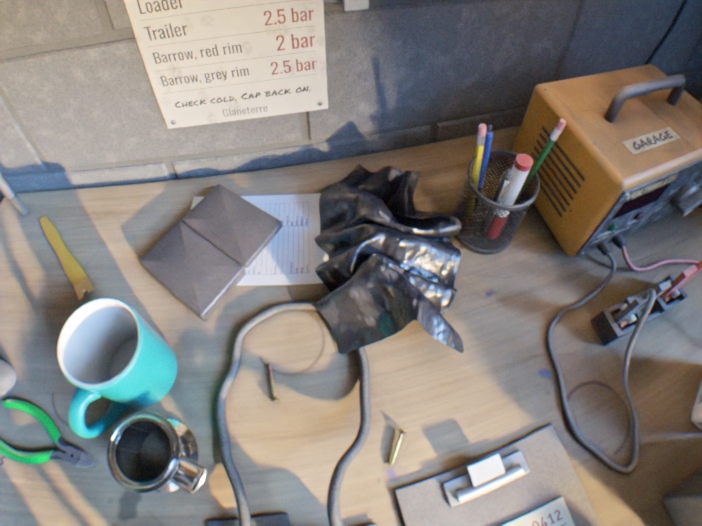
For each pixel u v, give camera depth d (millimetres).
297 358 320
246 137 501
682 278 275
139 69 412
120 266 391
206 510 204
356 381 301
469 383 292
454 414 270
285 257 413
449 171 513
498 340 323
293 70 448
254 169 539
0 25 341
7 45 355
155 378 260
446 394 285
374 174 476
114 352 301
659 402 242
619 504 183
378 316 323
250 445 252
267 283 386
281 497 217
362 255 371
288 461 242
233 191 492
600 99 397
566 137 375
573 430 239
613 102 354
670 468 194
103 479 211
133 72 412
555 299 350
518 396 275
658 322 306
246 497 208
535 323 332
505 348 315
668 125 354
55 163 466
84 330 267
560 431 243
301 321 351
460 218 446
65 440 231
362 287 333
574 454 224
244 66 432
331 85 478
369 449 250
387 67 479
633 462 204
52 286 359
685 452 200
